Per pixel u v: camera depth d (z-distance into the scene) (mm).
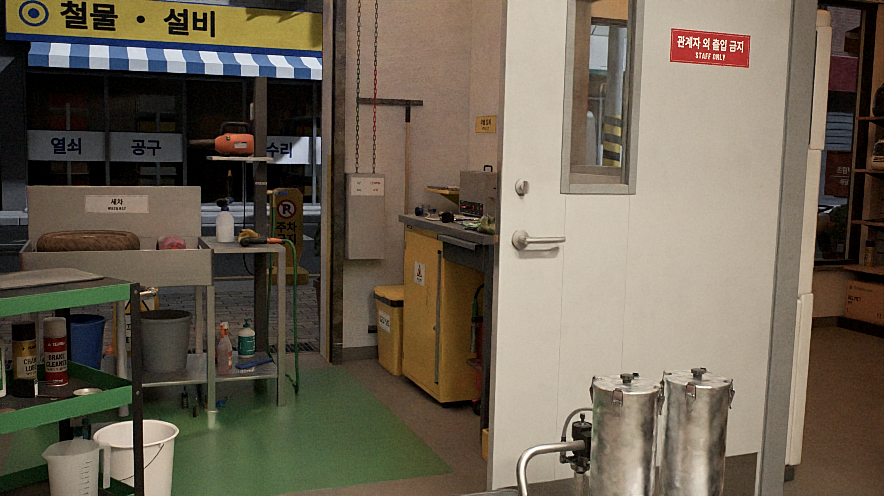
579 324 2609
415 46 5048
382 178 4916
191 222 4467
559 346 2593
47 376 2580
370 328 5088
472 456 3569
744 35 2708
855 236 6577
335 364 5005
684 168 2683
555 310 2573
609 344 2657
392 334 4779
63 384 2597
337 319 4978
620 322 2662
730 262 2790
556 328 2581
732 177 2754
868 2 6318
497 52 4833
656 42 2594
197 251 3961
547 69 2472
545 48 2462
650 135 2624
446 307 4131
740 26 2699
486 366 3666
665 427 2078
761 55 2742
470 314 4181
